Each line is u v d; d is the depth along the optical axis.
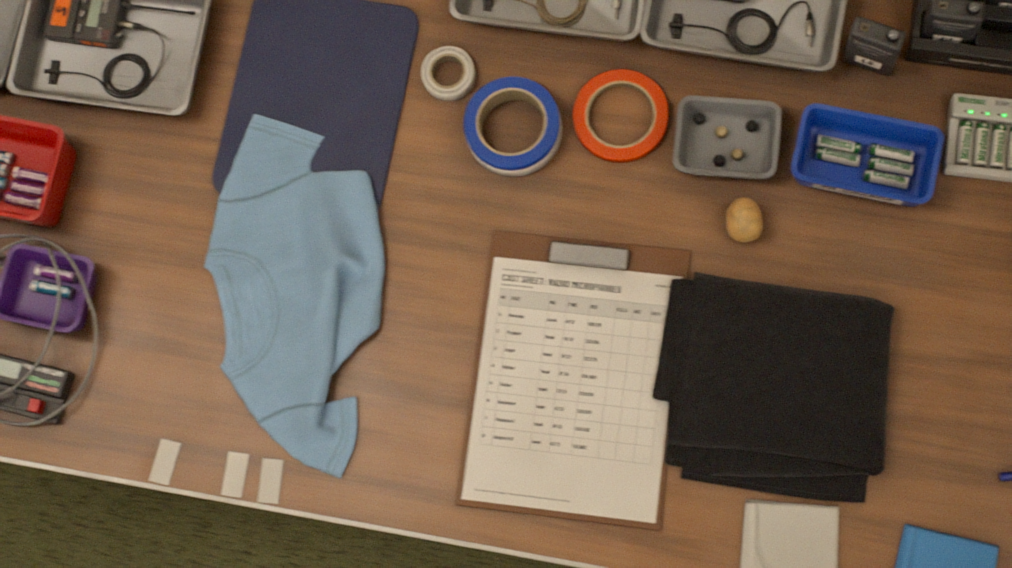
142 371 1.882
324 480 1.834
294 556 2.564
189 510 2.596
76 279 1.904
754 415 1.771
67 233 1.926
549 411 1.819
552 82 1.902
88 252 1.918
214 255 1.897
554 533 1.795
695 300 1.807
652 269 1.840
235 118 1.929
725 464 1.775
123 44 1.965
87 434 1.873
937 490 1.762
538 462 1.809
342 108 1.918
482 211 1.879
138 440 1.865
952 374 1.786
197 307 1.891
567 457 1.806
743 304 1.796
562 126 1.890
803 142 1.829
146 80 1.949
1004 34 1.846
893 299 1.810
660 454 1.797
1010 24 1.820
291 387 1.845
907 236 1.822
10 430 1.883
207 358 1.877
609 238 1.857
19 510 2.625
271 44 1.944
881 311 1.778
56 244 1.880
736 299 1.798
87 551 2.600
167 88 1.947
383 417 1.841
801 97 1.868
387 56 1.926
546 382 1.826
